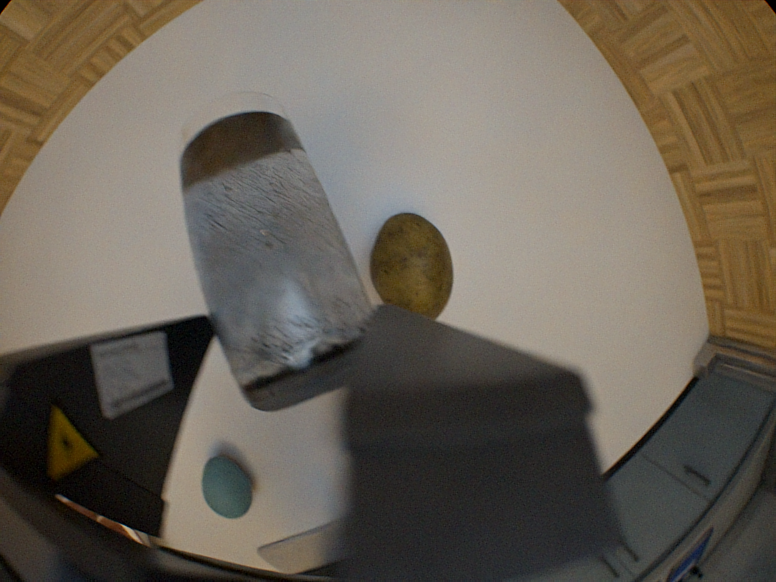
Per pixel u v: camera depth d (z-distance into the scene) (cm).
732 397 81.0
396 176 30.7
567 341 34.5
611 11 23.2
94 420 5.3
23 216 24.9
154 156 27.6
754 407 65.9
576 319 34.4
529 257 32.9
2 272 25.0
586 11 26.9
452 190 31.4
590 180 32.7
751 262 24.4
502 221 32.2
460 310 32.8
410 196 31.0
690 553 49.0
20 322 26.6
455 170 31.2
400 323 7.0
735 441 65.1
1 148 15.9
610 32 26.5
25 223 25.1
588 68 31.1
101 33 17.5
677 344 37.3
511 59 30.1
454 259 32.1
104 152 26.4
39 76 14.1
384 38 28.6
